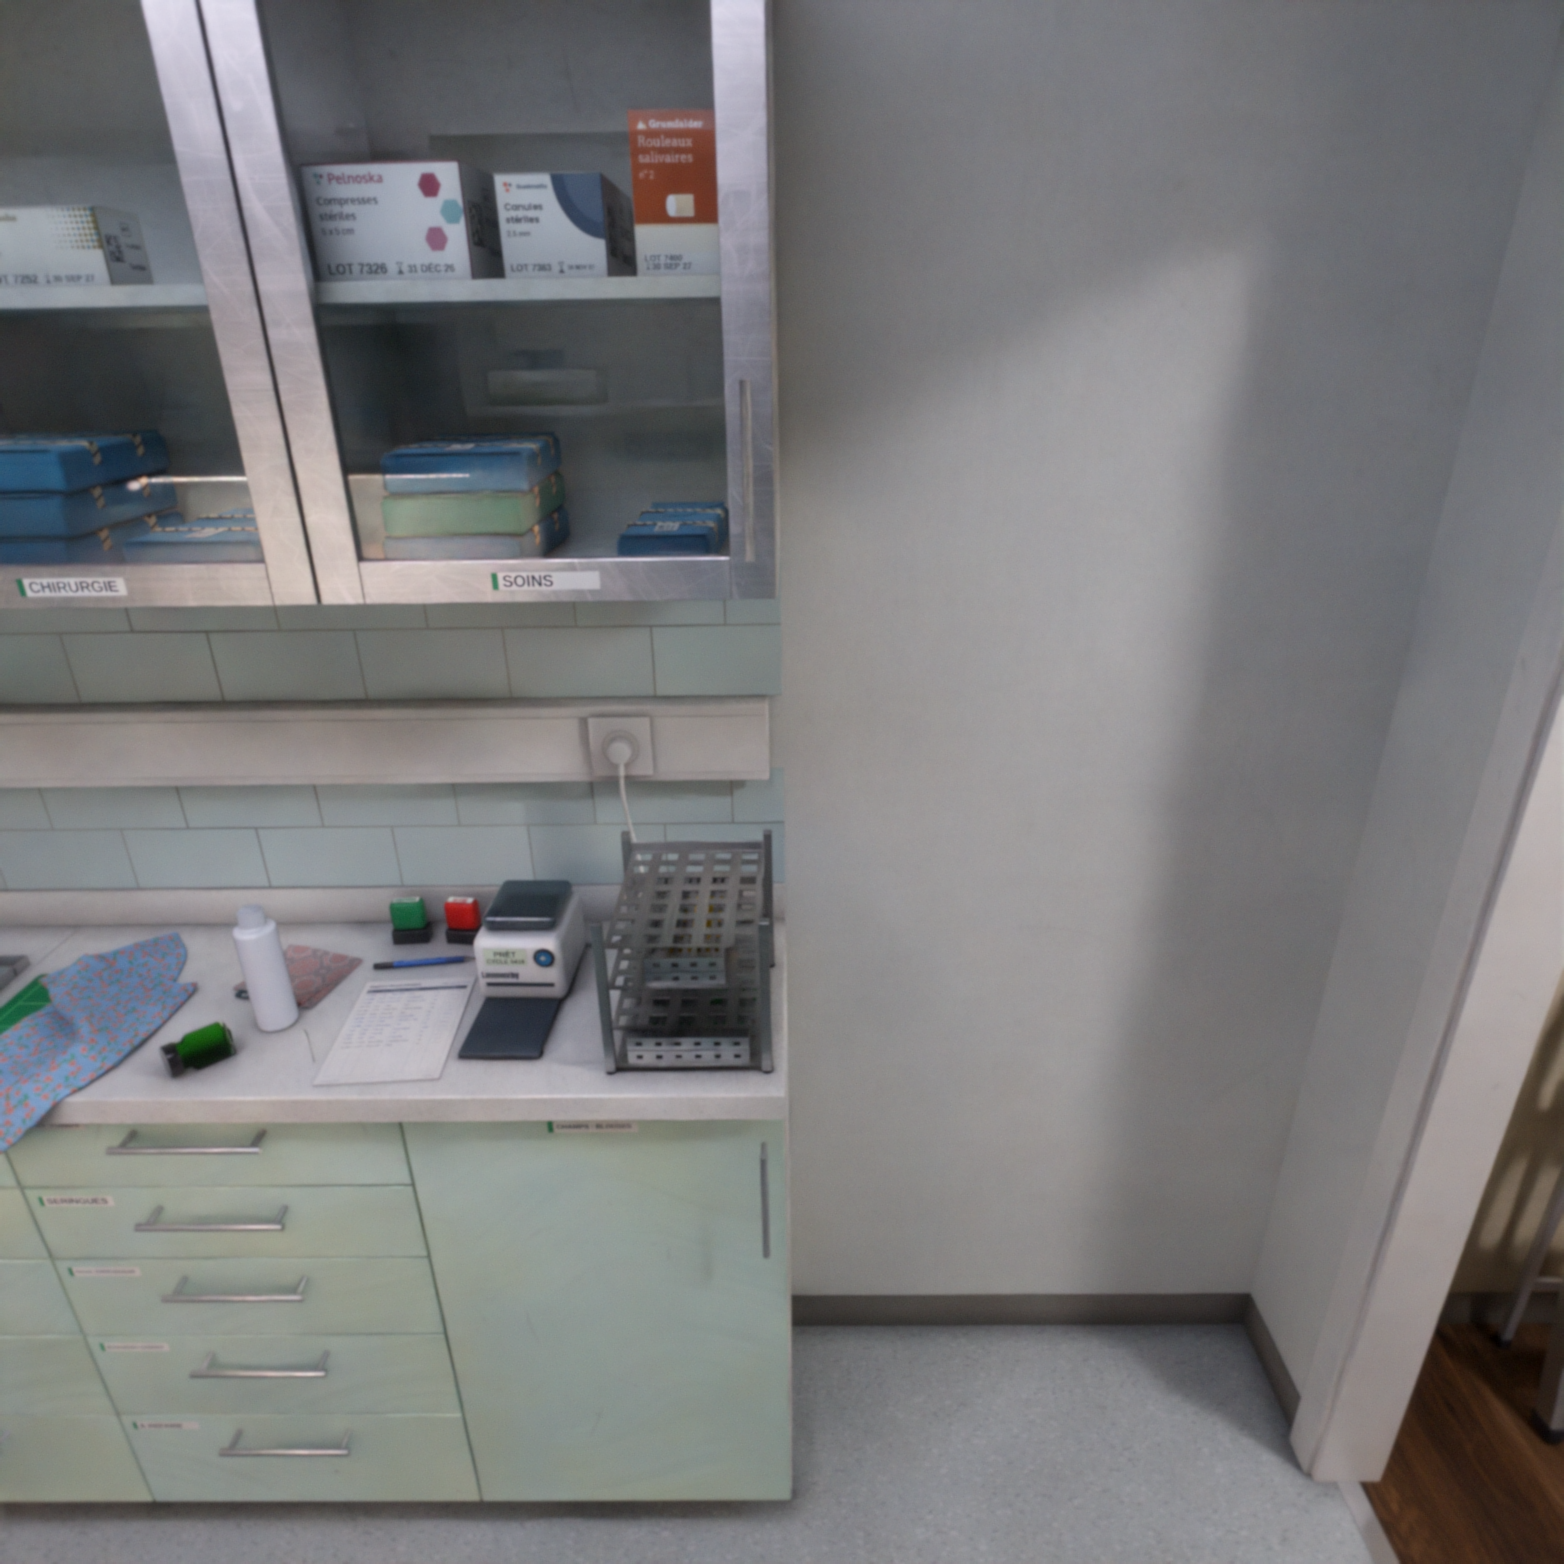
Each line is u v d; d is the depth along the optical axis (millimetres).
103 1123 1204
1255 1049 1643
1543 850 1170
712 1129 1234
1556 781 1134
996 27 1092
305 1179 1272
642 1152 1250
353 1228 1306
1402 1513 1593
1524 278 1146
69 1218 1302
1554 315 1102
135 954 1431
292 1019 1308
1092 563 1325
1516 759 1148
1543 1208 1779
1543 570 1103
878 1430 1726
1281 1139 1720
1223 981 1590
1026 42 1097
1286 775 1446
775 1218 1293
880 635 1367
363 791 1459
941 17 1088
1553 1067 1654
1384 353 1220
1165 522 1303
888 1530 1582
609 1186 1273
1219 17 1087
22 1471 1513
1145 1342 1869
